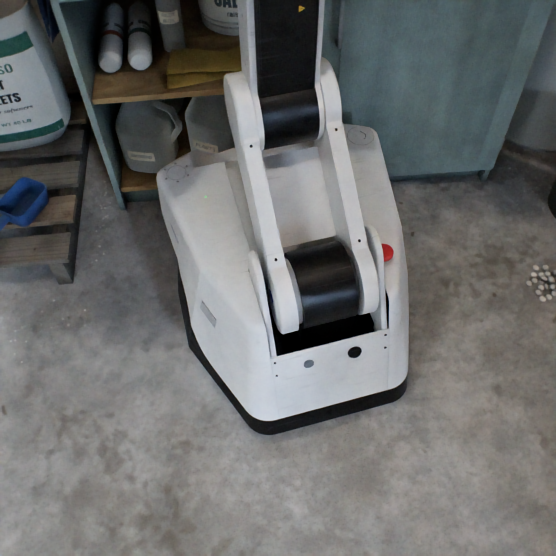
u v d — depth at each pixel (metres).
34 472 1.408
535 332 1.611
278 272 1.157
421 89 1.551
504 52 1.476
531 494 1.375
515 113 1.906
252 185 1.147
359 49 1.432
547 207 1.852
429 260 1.742
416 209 1.847
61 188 1.768
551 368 1.552
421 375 1.545
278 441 1.452
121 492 1.384
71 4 1.378
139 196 1.849
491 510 1.357
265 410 1.338
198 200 1.374
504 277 1.709
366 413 1.490
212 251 1.295
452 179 1.915
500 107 1.631
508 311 1.648
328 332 1.315
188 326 1.502
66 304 1.665
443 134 1.691
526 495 1.374
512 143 2.000
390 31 1.398
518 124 1.925
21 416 1.485
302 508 1.364
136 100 1.526
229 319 1.259
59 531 1.334
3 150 1.825
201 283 1.302
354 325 1.339
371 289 1.174
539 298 1.662
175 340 1.603
